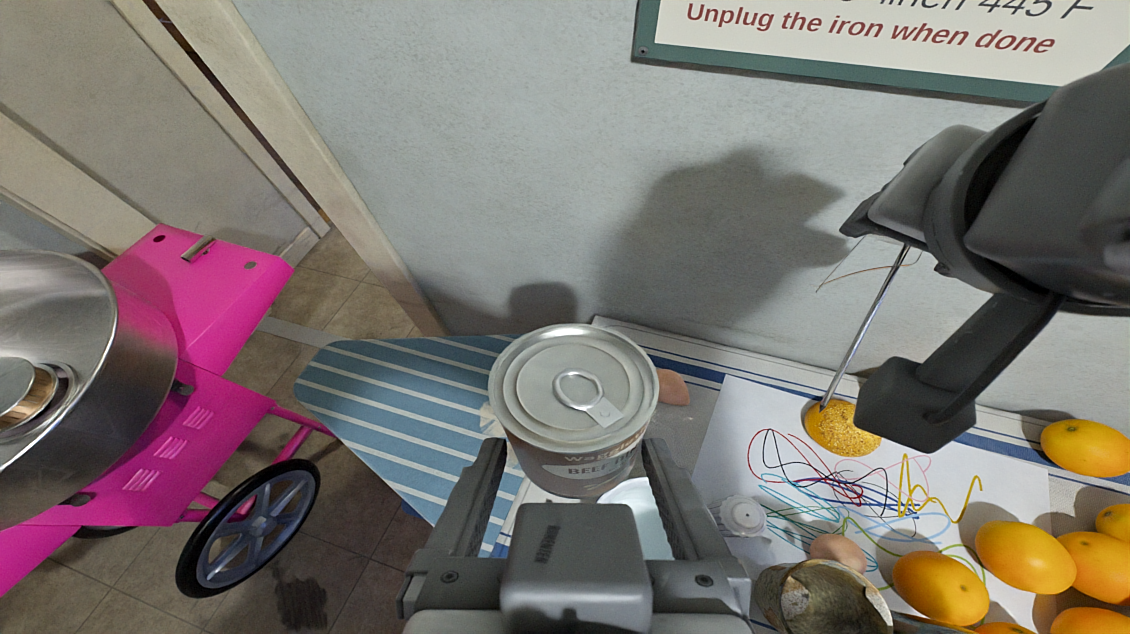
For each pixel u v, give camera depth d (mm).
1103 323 379
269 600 1217
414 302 801
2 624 1216
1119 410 481
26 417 729
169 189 1337
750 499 432
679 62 290
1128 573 394
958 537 466
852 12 231
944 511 480
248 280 908
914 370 147
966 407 125
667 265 492
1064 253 97
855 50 246
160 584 1250
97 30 1078
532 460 220
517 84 342
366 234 617
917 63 243
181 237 983
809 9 235
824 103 285
